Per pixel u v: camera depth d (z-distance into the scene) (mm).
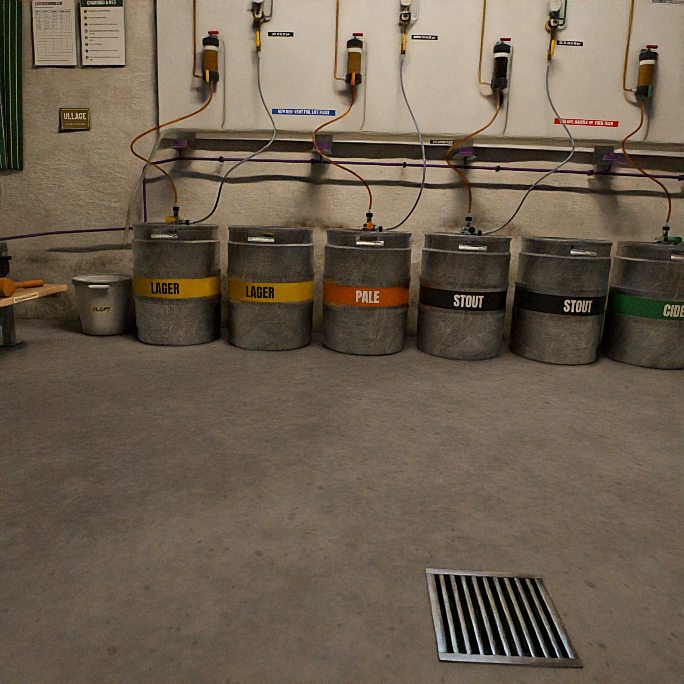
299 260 2272
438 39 2349
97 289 2401
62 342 2324
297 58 2398
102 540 952
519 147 2437
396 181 2542
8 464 1214
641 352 2252
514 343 2410
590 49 2323
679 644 749
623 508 1120
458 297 2212
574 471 1285
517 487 1201
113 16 2419
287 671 691
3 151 2522
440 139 2448
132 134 2556
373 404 1705
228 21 2376
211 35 2352
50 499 1077
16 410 1538
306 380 1922
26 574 850
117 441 1362
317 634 757
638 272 2217
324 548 958
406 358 2270
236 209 2610
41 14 2431
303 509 1085
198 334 2369
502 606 822
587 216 2531
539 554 958
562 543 992
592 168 2477
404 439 1444
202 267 2312
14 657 687
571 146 2424
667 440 1490
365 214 2581
